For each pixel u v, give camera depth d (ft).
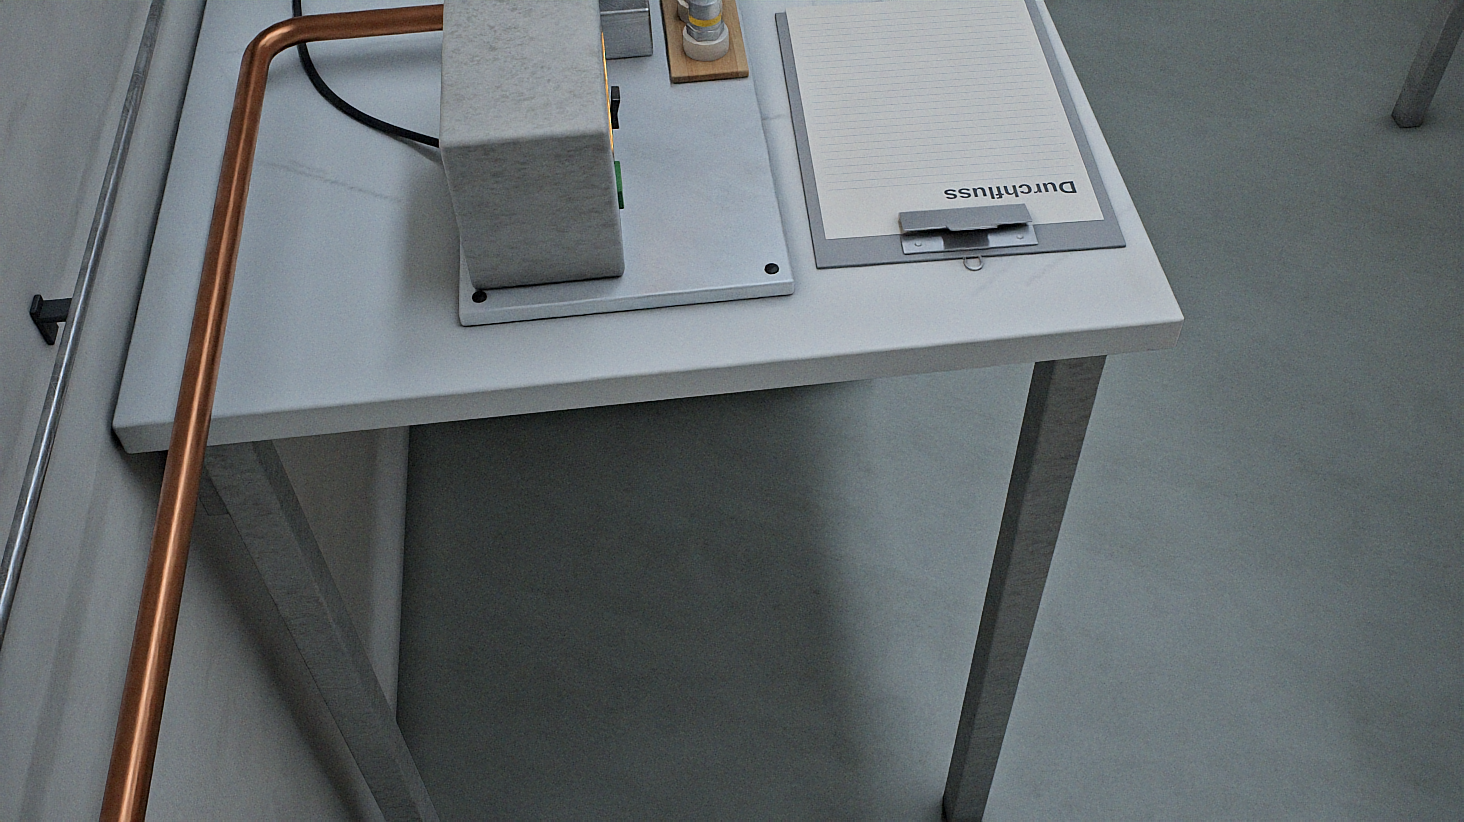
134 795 2.393
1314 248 7.590
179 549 2.724
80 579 2.907
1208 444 6.743
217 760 3.632
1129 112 8.367
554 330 3.269
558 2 3.268
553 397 3.205
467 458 6.787
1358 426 6.794
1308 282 7.426
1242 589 6.216
